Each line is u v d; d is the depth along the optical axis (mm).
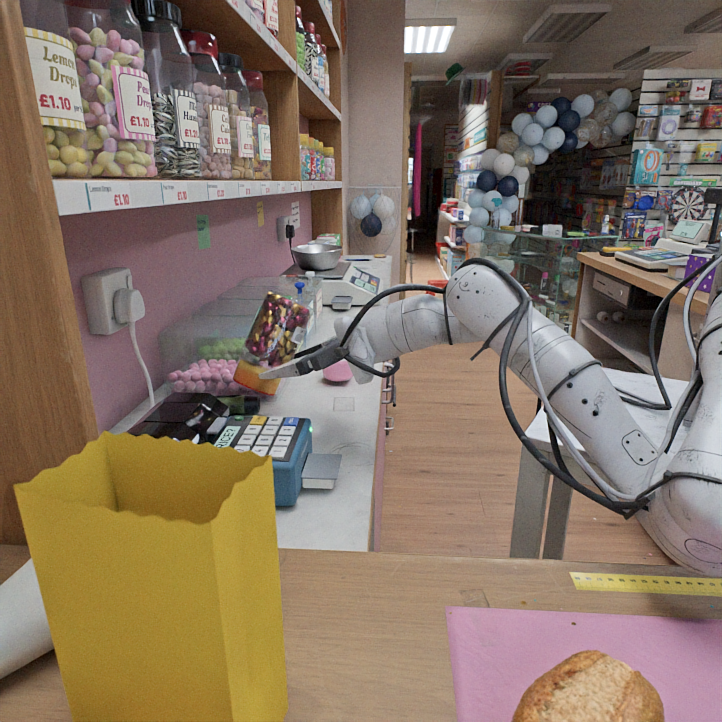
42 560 280
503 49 6999
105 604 277
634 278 2038
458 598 458
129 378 868
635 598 458
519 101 11041
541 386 508
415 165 4824
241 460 307
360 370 656
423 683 380
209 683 275
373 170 4710
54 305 439
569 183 6539
